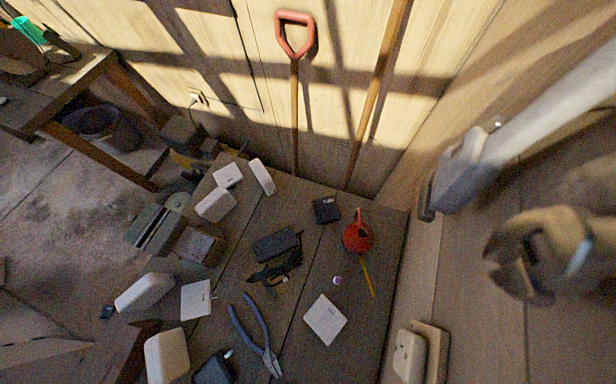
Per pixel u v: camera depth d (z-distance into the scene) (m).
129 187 1.608
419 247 0.399
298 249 0.519
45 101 0.916
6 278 1.356
